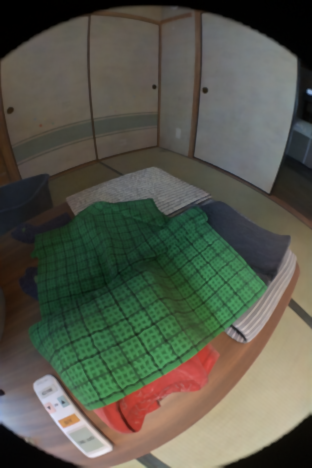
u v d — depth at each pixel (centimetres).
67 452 7.5
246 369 18.5
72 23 40.3
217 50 73.1
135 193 49.4
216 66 87.6
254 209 108.4
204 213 31.4
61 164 144.6
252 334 20.3
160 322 17.7
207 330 21.8
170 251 30.1
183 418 14.1
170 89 138.7
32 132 104.9
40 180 62.3
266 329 22.7
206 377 14.6
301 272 69.5
